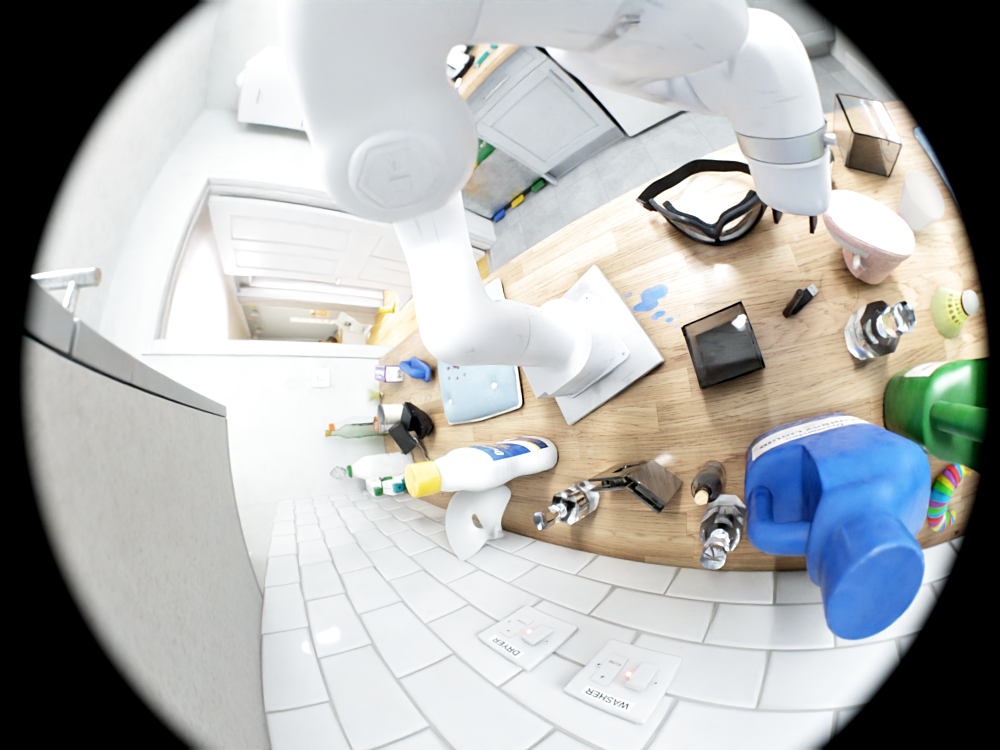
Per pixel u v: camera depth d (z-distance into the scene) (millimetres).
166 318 631
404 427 886
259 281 2782
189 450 155
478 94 878
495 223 2052
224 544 191
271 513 718
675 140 967
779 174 105
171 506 100
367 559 468
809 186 91
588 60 82
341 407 1150
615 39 52
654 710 101
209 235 1447
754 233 249
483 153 1369
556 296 512
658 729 83
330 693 130
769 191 127
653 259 369
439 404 837
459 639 248
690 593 250
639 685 128
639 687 126
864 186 98
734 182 253
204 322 1751
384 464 910
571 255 483
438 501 861
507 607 314
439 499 855
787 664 75
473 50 794
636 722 95
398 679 173
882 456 62
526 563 441
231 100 600
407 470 378
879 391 131
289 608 257
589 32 50
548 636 232
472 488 395
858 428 106
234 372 833
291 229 1312
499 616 294
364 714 115
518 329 298
